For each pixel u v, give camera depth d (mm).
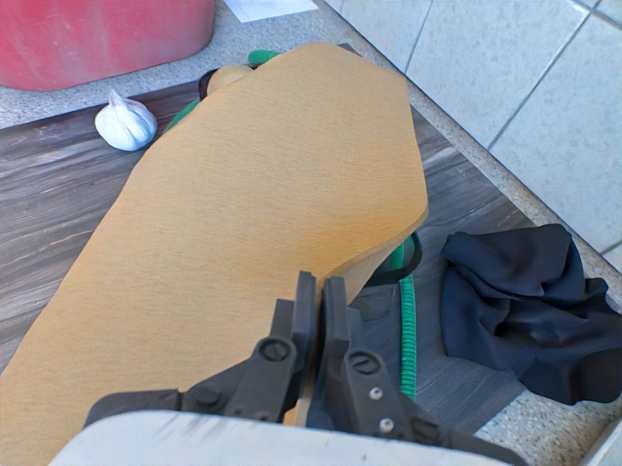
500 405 261
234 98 241
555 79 315
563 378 277
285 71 263
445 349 273
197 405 87
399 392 101
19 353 182
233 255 209
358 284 189
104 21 348
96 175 329
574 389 266
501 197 369
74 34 344
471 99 393
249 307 205
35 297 265
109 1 336
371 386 95
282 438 70
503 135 378
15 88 372
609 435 241
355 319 130
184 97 397
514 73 343
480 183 376
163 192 209
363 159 257
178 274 198
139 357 182
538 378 273
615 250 328
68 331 179
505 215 357
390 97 298
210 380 95
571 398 268
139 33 377
